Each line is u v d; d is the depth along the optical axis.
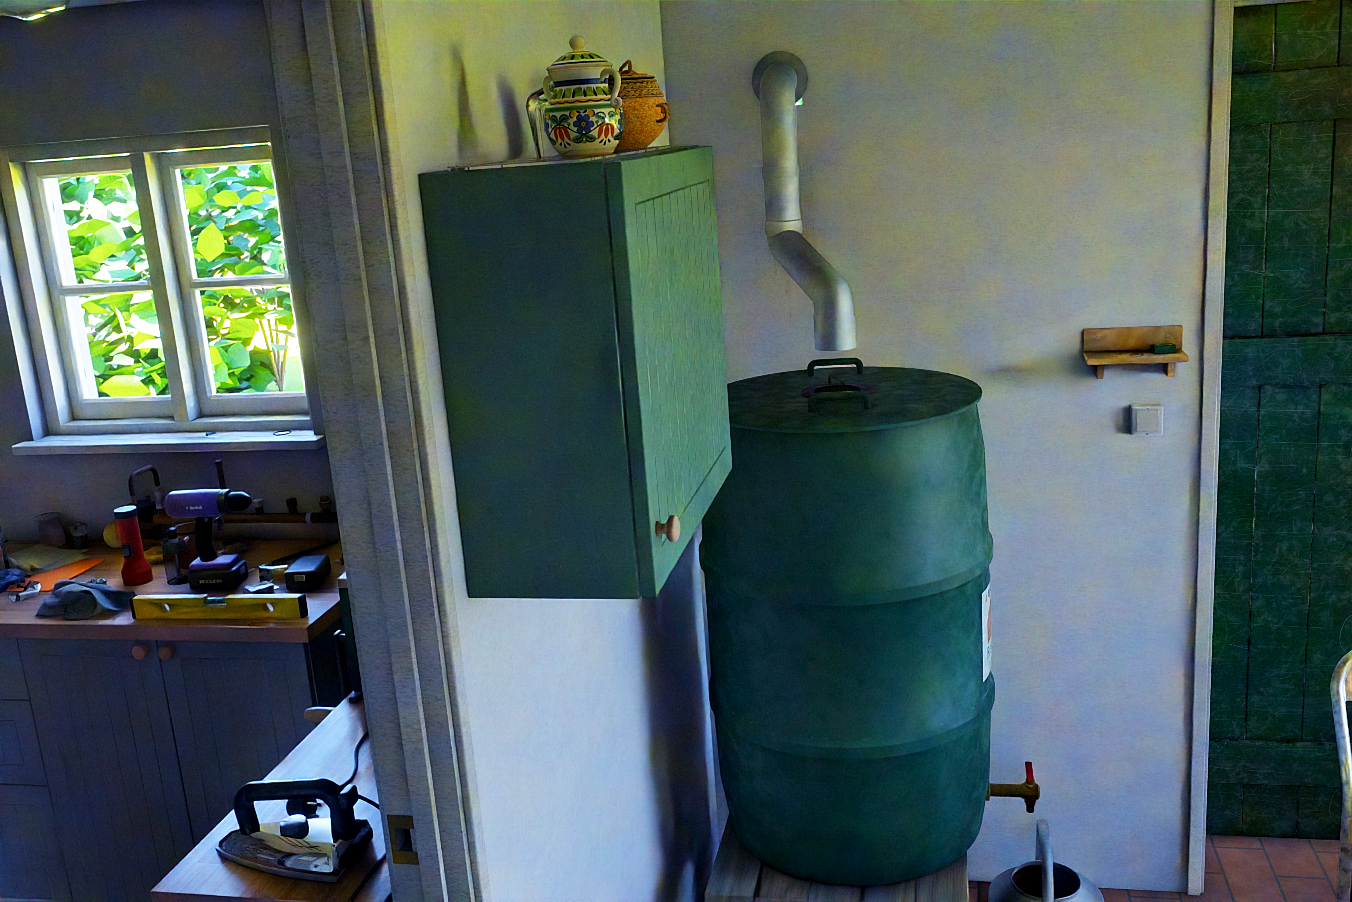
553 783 1.902
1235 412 2.911
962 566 2.300
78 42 3.000
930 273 2.736
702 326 1.845
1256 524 2.966
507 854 1.703
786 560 2.261
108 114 3.032
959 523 2.286
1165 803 2.933
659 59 2.698
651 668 2.525
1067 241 2.662
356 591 1.494
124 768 2.852
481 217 1.450
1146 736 2.901
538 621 1.847
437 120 1.516
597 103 1.542
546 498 1.523
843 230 2.750
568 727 1.980
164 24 2.945
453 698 1.515
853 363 2.575
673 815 2.694
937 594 2.270
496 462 1.525
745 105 2.725
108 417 3.378
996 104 2.622
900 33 2.624
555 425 1.497
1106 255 2.653
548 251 1.445
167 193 3.177
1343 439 2.878
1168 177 2.590
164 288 3.187
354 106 1.344
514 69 1.790
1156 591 2.812
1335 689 2.200
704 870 3.009
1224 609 3.031
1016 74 2.599
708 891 2.440
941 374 2.513
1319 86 2.690
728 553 2.353
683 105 2.752
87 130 3.054
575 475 1.508
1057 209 2.650
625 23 2.416
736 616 2.372
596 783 2.127
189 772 2.818
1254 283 2.833
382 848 1.815
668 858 2.640
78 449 3.230
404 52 1.427
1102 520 2.796
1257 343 2.846
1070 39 2.562
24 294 3.273
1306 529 2.945
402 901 1.595
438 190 1.453
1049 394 2.750
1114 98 2.573
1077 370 2.725
